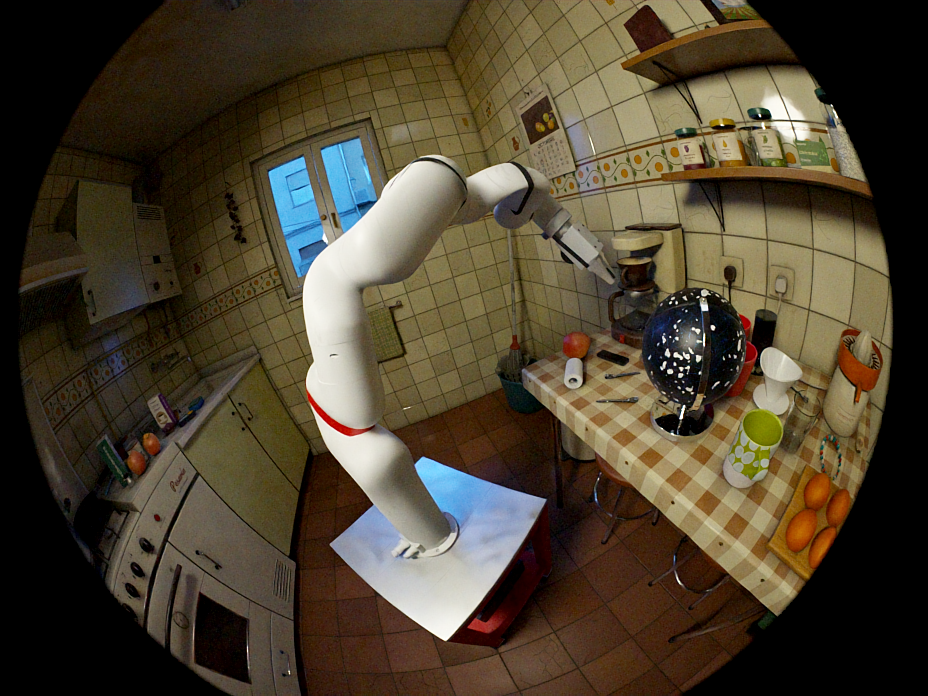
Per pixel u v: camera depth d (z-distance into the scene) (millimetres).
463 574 356
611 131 660
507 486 1169
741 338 240
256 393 1285
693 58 197
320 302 304
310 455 1714
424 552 410
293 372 1545
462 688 258
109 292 456
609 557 647
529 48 710
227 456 818
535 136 1019
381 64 1162
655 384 355
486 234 1665
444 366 1818
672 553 518
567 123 820
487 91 1154
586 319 1255
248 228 1250
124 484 260
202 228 1137
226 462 792
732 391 346
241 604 340
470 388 1917
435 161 294
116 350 590
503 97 1071
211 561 381
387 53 1140
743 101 189
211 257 1208
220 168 1070
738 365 241
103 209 349
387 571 380
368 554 424
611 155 720
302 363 1549
